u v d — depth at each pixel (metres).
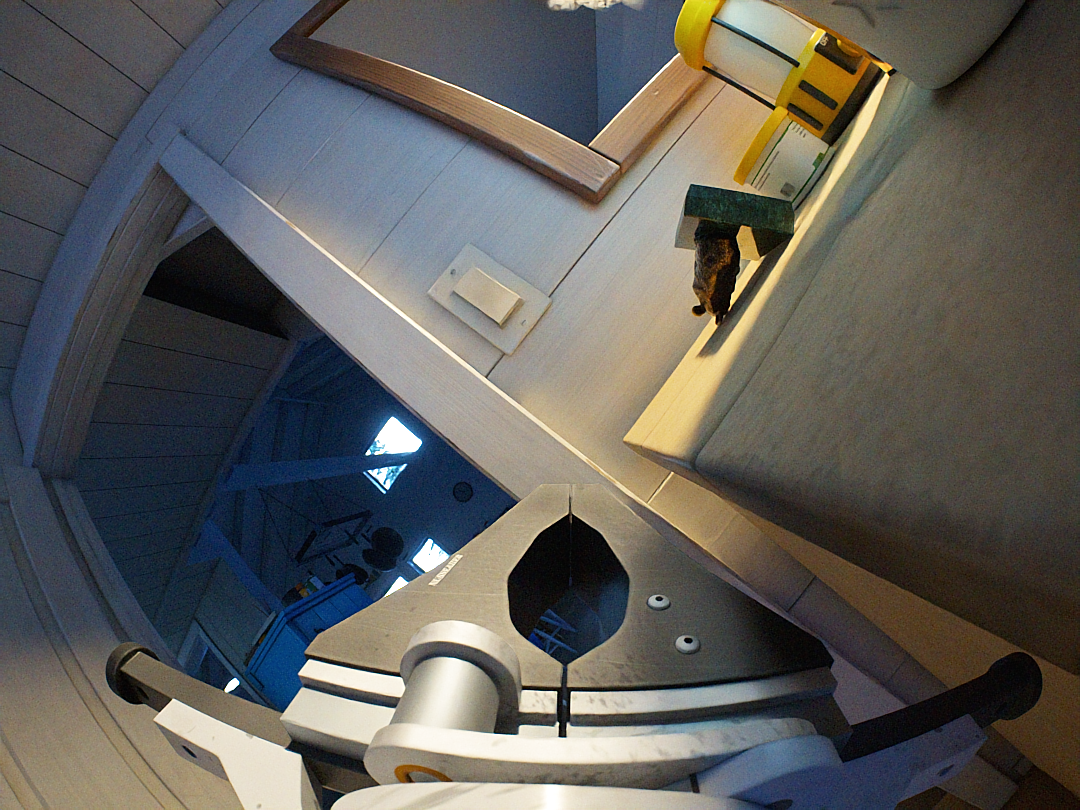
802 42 0.220
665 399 0.271
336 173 0.465
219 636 1.744
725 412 0.109
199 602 1.775
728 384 0.125
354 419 6.452
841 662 0.324
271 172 0.485
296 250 0.443
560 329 0.410
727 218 0.200
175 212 0.622
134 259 0.588
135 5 0.401
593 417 0.399
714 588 0.071
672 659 0.055
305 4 0.527
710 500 0.377
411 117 0.457
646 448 0.203
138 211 0.545
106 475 0.910
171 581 1.441
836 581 0.242
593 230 0.412
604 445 0.396
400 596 0.073
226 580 1.753
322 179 0.468
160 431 1.060
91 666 0.381
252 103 0.511
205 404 1.196
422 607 0.070
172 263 0.936
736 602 0.066
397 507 6.244
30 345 0.597
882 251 0.062
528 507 0.112
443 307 0.427
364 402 6.447
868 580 0.141
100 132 0.544
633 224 0.408
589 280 0.410
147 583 1.304
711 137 0.403
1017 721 0.106
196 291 1.073
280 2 0.545
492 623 0.066
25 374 0.594
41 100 0.358
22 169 0.408
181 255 0.950
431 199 0.440
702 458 0.098
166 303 0.857
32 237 0.519
